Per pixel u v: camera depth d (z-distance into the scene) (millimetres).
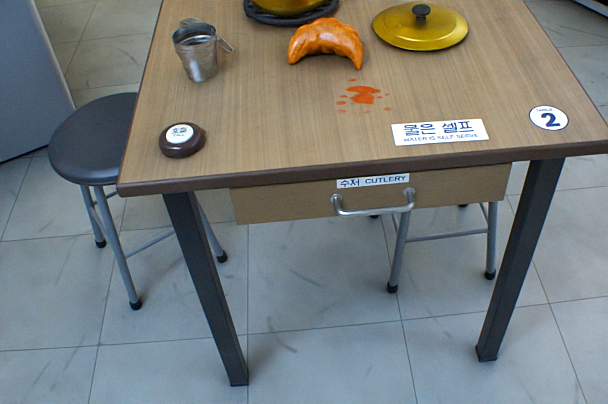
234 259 1684
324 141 862
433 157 828
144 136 896
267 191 857
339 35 981
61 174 1305
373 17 1105
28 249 1753
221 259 1668
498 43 1022
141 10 2777
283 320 1534
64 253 1734
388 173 851
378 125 880
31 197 1913
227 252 1704
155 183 825
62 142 1354
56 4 2904
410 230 1721
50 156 1335
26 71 1869
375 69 983
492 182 878
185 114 928
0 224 1834
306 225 1759
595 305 1500
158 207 1846
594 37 2398
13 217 1853
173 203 938
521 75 951
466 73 962
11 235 1797
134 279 1653
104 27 2687
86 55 2522
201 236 1007
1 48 1780
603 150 839
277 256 1683
